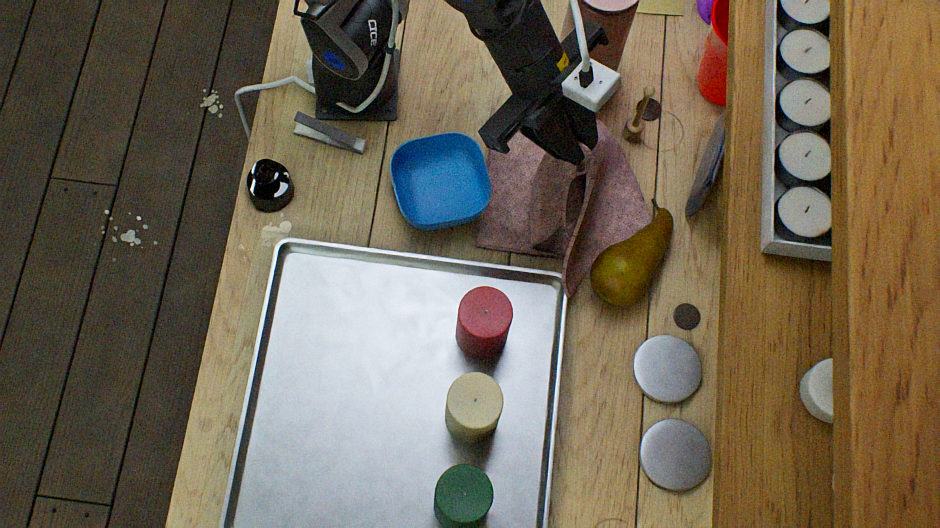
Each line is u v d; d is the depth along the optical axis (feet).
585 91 2.956
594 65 2.997
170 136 7.198
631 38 4.116
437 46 4.091
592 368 3.630
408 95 4.010
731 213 2.430
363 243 3.787
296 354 3.620
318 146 3.926
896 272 1.338
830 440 2.241
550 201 3.595
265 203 3.775
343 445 3.508
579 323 3.688
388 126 3.995
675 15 4.153
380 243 3.788
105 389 6.552
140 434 6.451
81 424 6.470
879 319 1.315
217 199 7.030
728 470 2.215
